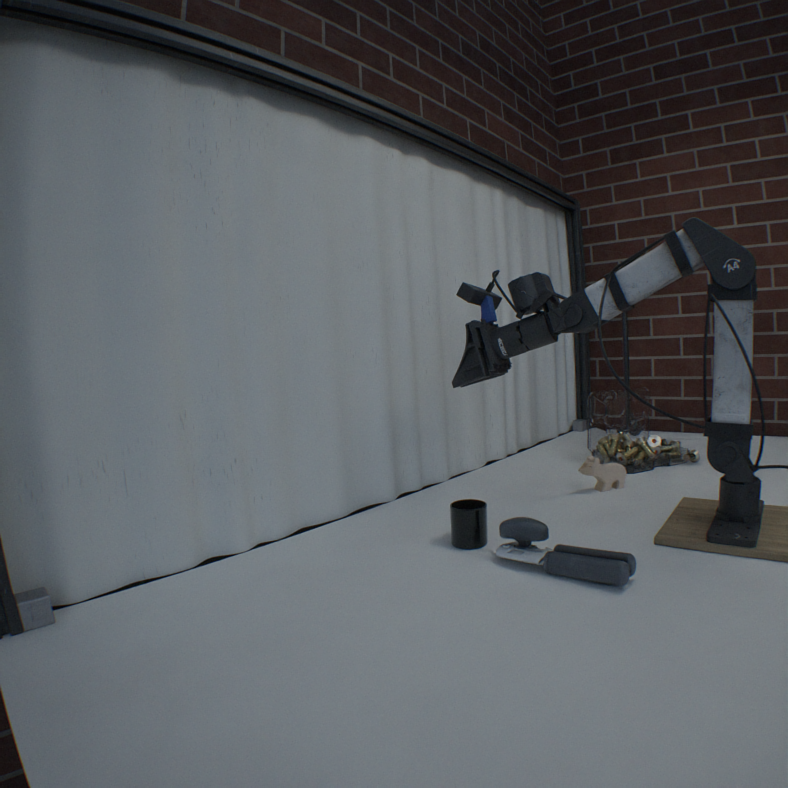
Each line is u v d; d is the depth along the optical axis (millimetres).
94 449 573
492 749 312
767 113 1210
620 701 345
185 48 593
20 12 435
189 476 674
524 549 645
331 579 625
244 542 727
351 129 897
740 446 623
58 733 308
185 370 675
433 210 1081
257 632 493
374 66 972
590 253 1672
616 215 1592
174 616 521
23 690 354
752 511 623
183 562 653
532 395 1431
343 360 895
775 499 757
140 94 589
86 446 564
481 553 685
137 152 595
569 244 1610
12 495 497
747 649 377
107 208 577
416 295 1044
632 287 708
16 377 501
